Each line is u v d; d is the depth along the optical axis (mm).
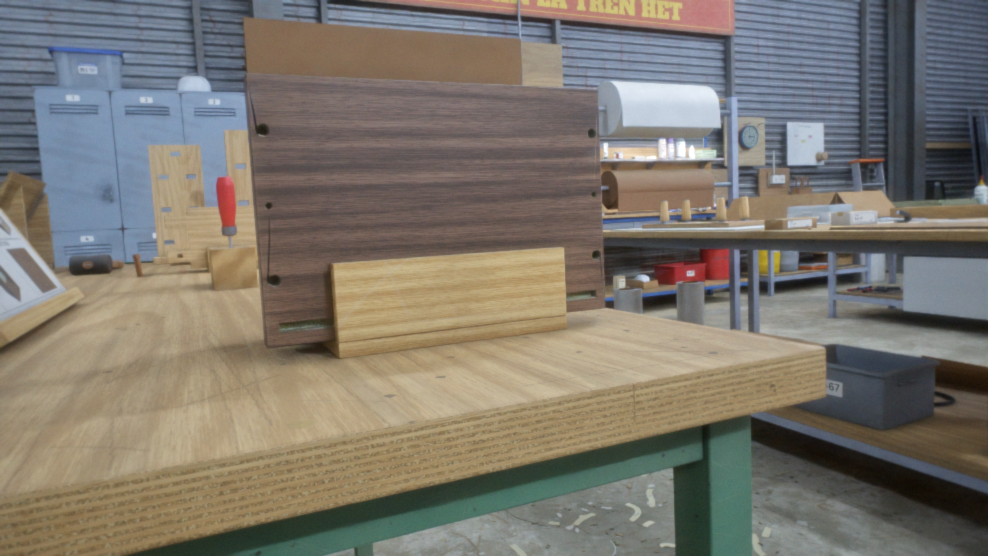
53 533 269
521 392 376
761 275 6440
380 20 5279
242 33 4857
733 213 3060
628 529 1827
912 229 1675
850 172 7714
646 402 392
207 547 327
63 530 270
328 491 315
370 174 510
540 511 1964
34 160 4373
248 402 383
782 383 439
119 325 741
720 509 463
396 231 521
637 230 2675
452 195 539
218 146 4336
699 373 408
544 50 5810
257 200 476
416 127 523
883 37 7820
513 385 392
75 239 4030
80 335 679
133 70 4598
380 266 504
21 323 650
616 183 3132
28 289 801
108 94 4058
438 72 656
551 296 569
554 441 367
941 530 1738
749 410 428
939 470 1658
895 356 2087
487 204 553
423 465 335
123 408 383
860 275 7088
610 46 6232
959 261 1562
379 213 515
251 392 406
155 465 286
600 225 601
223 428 335
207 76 4779
